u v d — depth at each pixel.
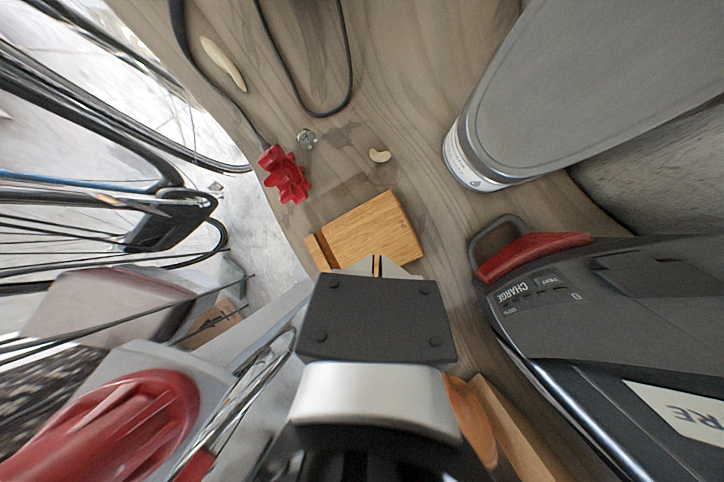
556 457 0.186
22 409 0.976
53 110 0.718
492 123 0.096
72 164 1.424
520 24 0.090
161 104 1.201
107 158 1.373
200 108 0.798
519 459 0.162
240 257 1.369
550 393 0.148
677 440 0.129
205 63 0.196
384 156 0.168
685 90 0.089
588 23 0.089
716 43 0.088
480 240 0.166
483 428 0.165
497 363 0.197
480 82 0.094
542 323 0.127
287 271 1.263
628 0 0.087
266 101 0.189
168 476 0.367
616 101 0.090
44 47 1.248
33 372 1.019
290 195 0.148
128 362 0.333
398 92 0.159
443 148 0.160
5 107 1.381
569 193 0.150
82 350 1.073
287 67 0.177
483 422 0.167
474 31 0.144
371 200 0.173
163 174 0.865
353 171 0.188
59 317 0.965
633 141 0.129
